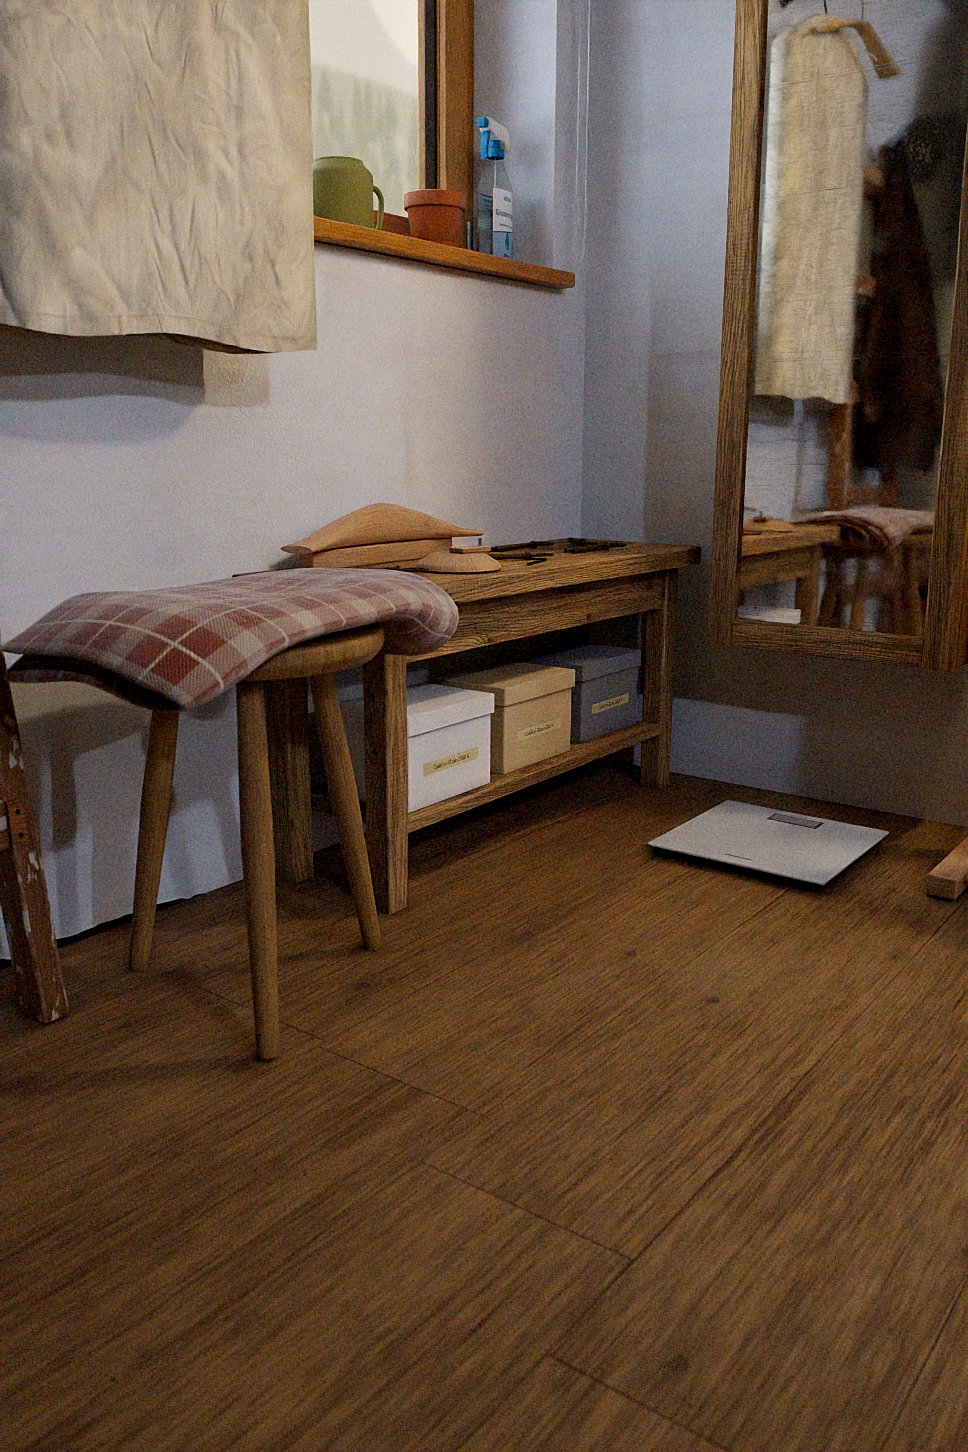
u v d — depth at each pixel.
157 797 1.404
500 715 1.885
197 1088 1.211
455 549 1.752
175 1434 0.781
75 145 1.239
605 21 2.186
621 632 2.416
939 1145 1.116
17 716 1.449
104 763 1.564
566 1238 0.984
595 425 2.363
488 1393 0.819
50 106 1.209
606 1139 1.127
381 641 1.320
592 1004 1.401
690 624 2.318
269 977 1.258
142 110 1.297
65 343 1.427
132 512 1.542
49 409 1.423
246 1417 0.796
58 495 1.450
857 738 2.155
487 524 2.170
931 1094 1.206
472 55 2.228
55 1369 0.836
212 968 1.491
